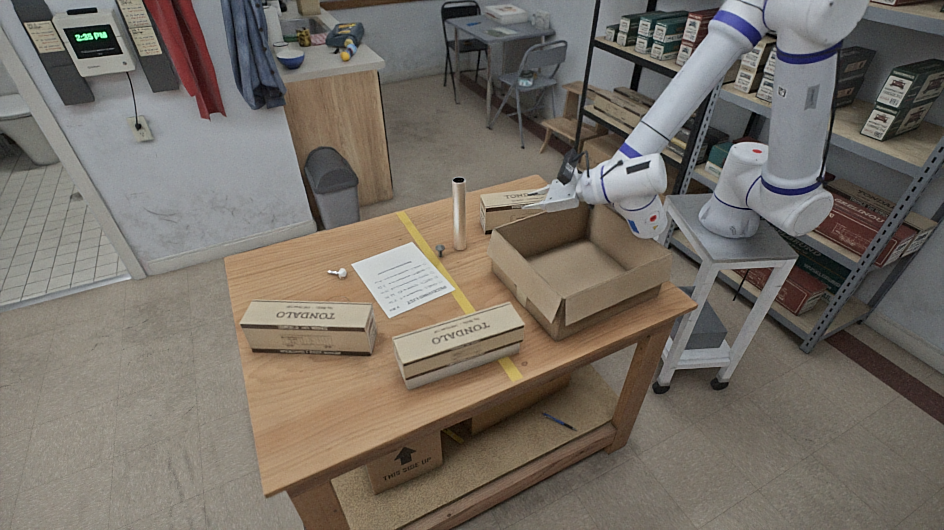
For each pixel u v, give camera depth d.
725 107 2.746
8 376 2.153
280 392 1.140
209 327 2.382
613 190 1.194
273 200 2.762
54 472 1.811
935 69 1.685
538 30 3.893
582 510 1.702
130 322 2.408
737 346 1.906
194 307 2.490
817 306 2.349
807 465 1.829
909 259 2.148
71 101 2.043
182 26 2.073
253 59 2.200
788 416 1.992
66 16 1.853
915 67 1.702
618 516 1.686
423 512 1.505
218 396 2.071
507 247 1.324
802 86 1.152
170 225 2.579
